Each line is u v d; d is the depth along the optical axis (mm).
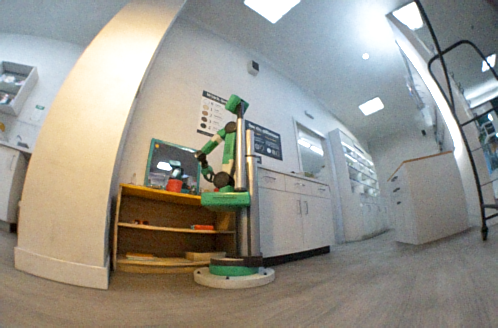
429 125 4387
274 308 533
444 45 2024
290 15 2316
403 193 1512
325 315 423
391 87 3590
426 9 1529
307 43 2812
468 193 1093
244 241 999
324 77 3572
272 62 3257
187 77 1987
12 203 708
